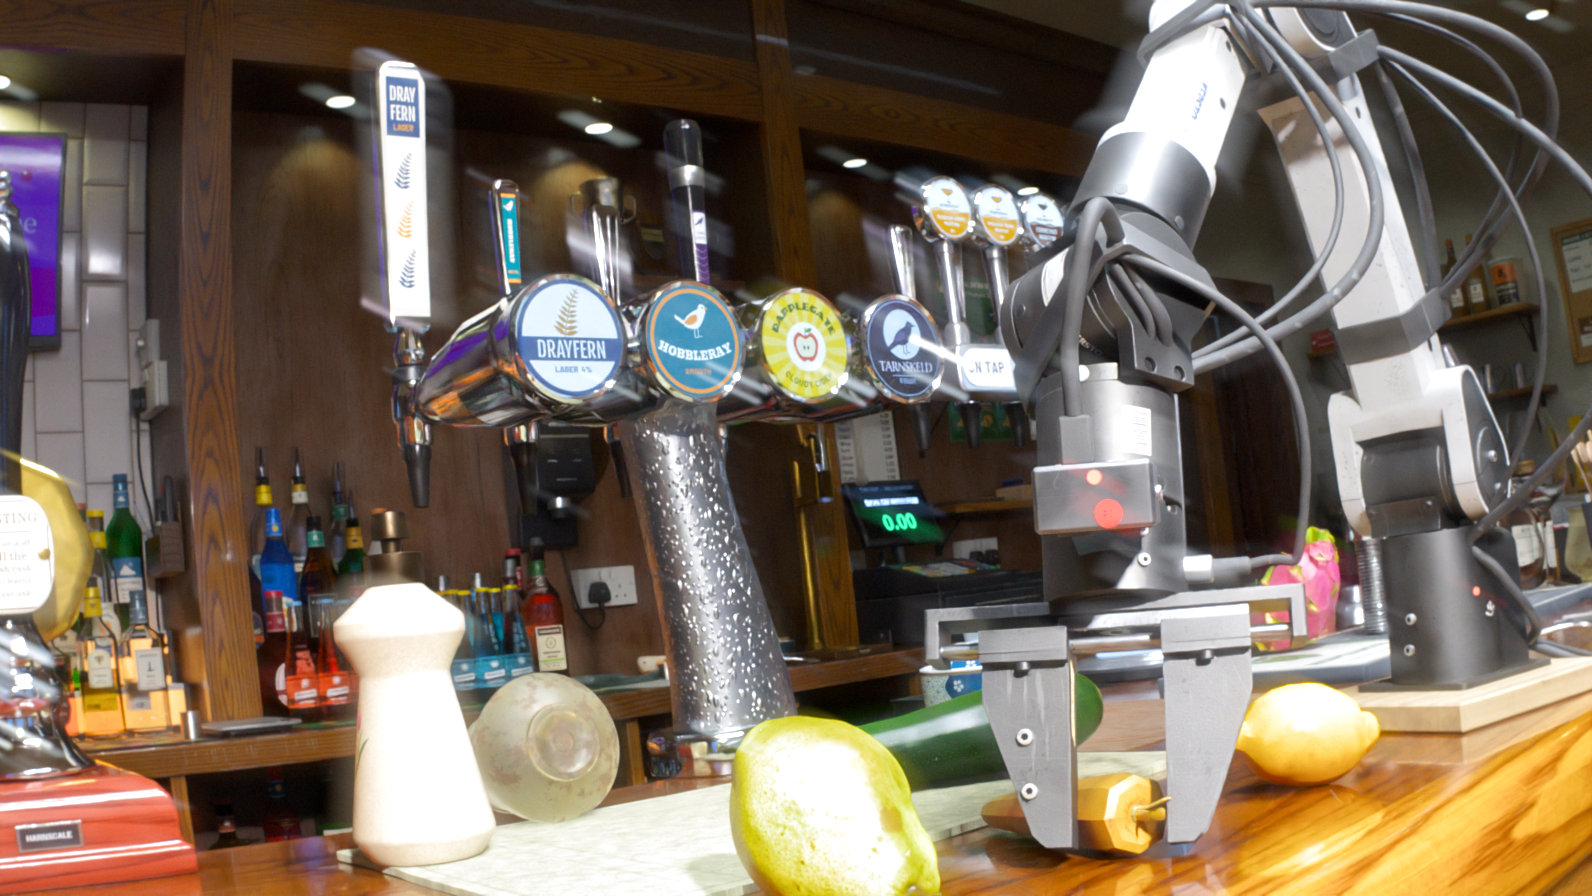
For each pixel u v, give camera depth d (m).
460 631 0.671
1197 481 4.143
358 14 2.568
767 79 3.219
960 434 3.894
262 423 2.659
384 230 1.069
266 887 0.616
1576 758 0.577
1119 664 1.291
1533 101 4.570
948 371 1.364
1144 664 1.277
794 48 3.303
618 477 1.184
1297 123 0.736
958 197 1.411
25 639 0.678
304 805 2.638
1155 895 0.444
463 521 2.918
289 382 2.709
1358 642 1.172
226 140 2.359
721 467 1.001
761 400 1.000
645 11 3.032
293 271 2.744
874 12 3.484
